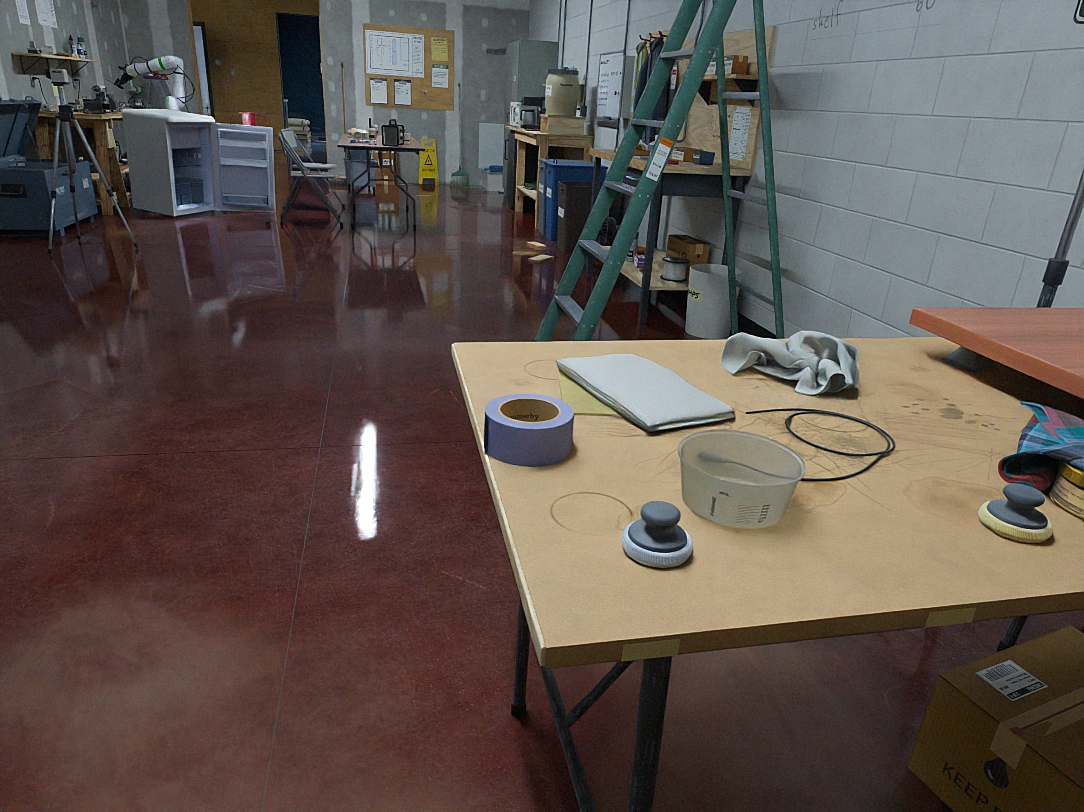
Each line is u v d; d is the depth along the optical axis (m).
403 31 9.605
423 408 2.967
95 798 1.286
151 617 1.726
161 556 1.948
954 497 0.816
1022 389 1.172
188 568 1.907
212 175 6.982
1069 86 2.203
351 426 2.769
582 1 7.329
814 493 0.806
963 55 2.597
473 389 1.035
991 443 0.963
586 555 0.670
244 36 13.483
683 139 4.906
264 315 4.036
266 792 1.316
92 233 5.842
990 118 2.491
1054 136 2.257
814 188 3.513
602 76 6.718
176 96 7.921
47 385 2.964
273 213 7.263
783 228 3.796
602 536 0.701
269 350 3.508
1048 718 1.268
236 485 2.314
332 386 3.130
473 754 1.418
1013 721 1.257
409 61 9.758
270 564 1.943
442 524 2.172
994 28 2.463
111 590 1.808
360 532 2.108
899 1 2.905
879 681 1.667
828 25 3.364
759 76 3.028
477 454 2.612
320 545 2.037
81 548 1.961
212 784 1.325
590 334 3.264
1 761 1.344
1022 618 1.724
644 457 0.865
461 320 4.165
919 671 1.705
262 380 3.148
